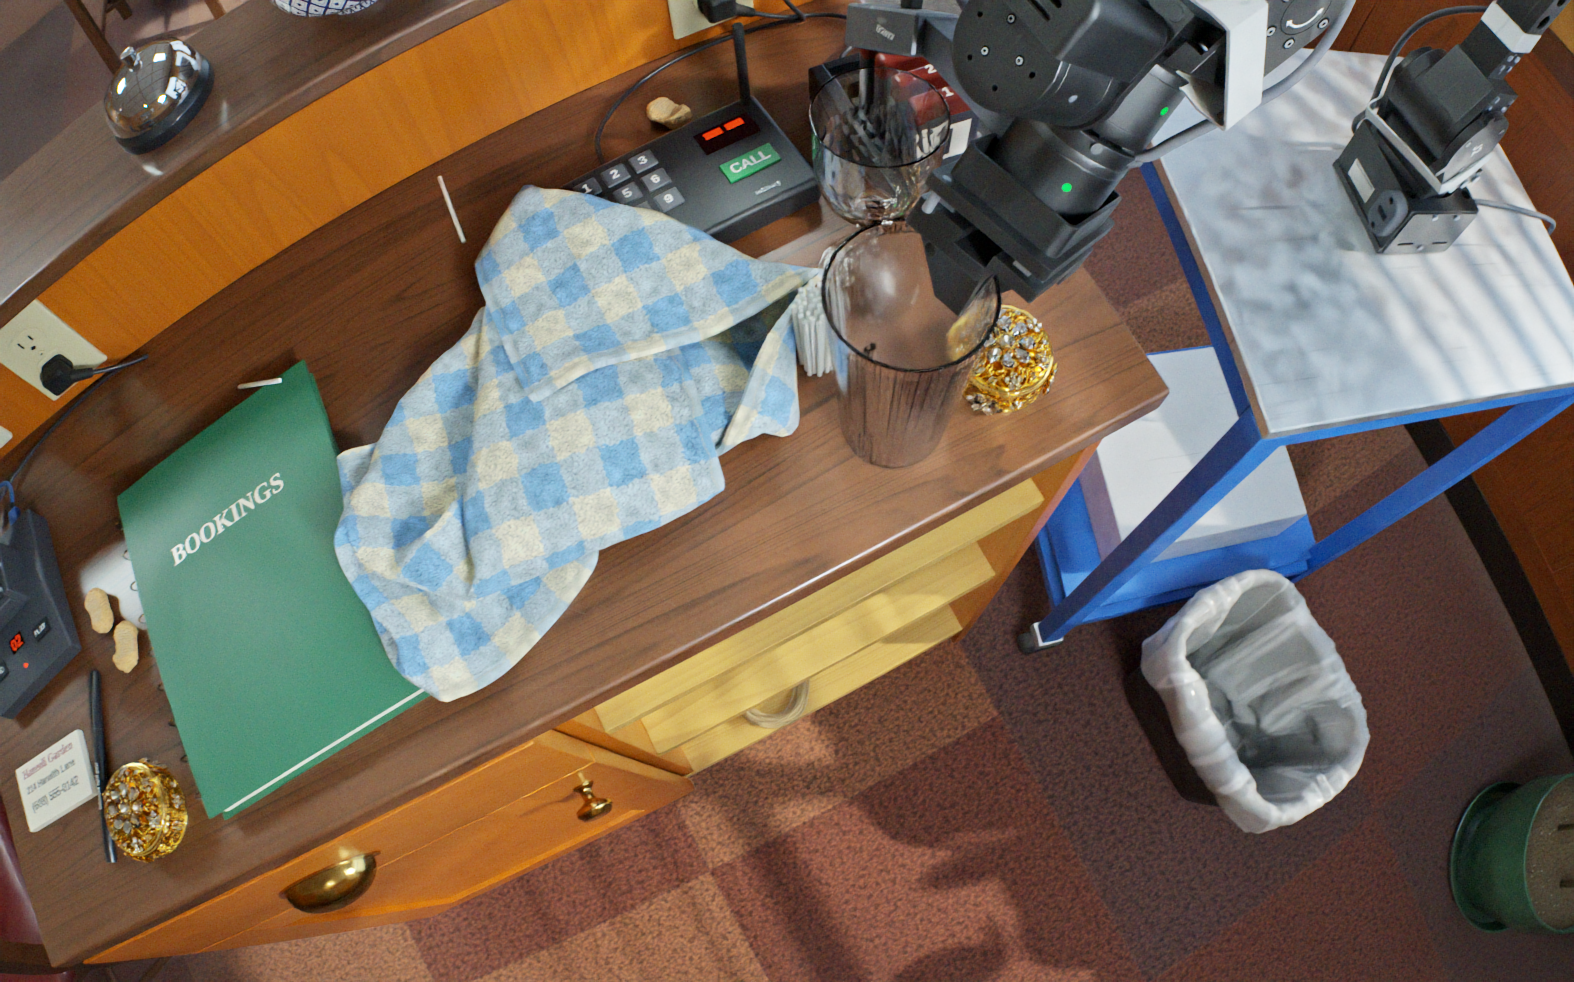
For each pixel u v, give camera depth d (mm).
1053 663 1451
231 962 1307
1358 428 653
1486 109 487
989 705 1434
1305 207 676
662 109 661
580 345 566
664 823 1389
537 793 735
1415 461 1542
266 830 524
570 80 667
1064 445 591
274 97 475
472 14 504
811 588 576
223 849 519
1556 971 1240
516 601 562
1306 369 632
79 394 622
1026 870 1359
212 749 518
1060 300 621
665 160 625
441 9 490
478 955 1327
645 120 673
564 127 674
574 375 551
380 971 1314
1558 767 1359
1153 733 1361
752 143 627
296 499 566
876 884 1359
